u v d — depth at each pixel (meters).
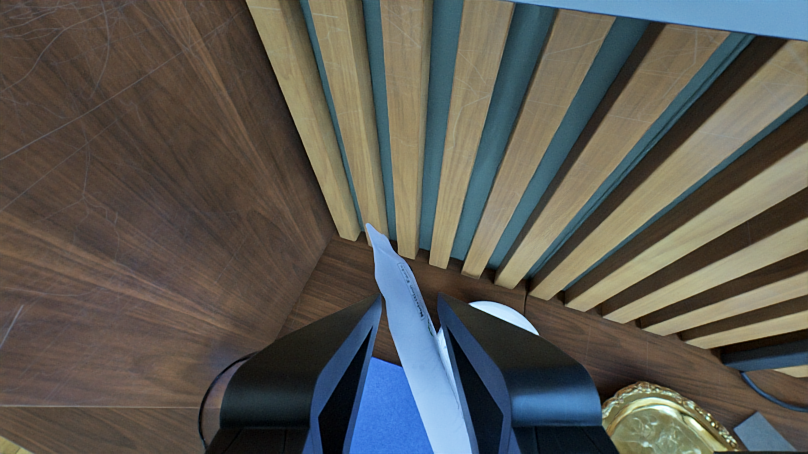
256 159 0.318
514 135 0.257
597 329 0.470
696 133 0.209
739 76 0.183
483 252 0.434
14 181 0.156
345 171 0.429
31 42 0.149
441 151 0.338
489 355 0.074
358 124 0.307
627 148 0.234
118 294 0.220
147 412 0.411
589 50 0.189
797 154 0.199
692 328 0.448
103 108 0.183
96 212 0.194
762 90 0.177
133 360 0.246
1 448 0.839
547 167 0.308
